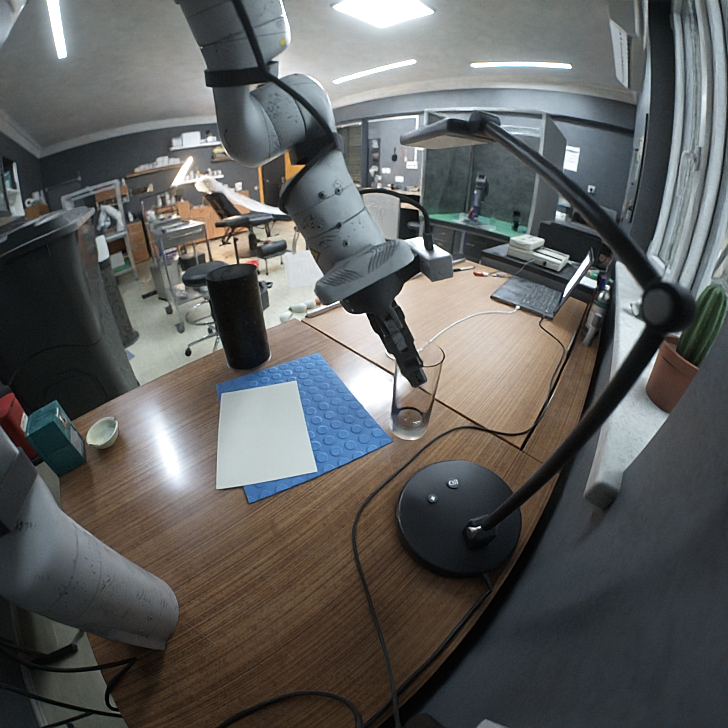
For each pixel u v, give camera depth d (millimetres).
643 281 95
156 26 964
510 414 484
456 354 640
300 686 165
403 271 304
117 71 1375
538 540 321
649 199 774
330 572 275
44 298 621
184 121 3917
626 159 1979
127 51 1127
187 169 4540
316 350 644
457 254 3410
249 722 122
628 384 111
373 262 232
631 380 110
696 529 60
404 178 4316
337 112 4416
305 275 2928
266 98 171
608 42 889
